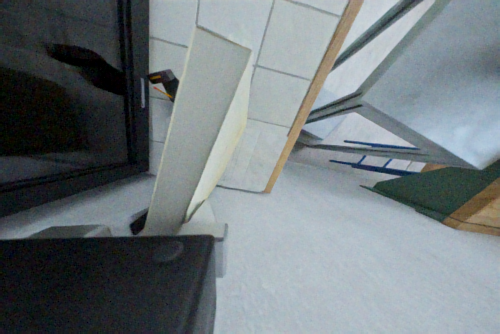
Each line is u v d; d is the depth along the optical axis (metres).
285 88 0.213
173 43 0.187
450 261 0.202
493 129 0.267
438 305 0.127
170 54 0.192
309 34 0.185
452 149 0.285
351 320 0.101
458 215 0.343
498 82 0.231
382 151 0.515
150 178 0.276
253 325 0.087
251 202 0.262
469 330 0.111
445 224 0.358
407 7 0.334
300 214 0.254
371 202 0.437
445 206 0.429
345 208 0.334
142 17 0.152
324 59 0.197
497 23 0.198
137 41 0.155
